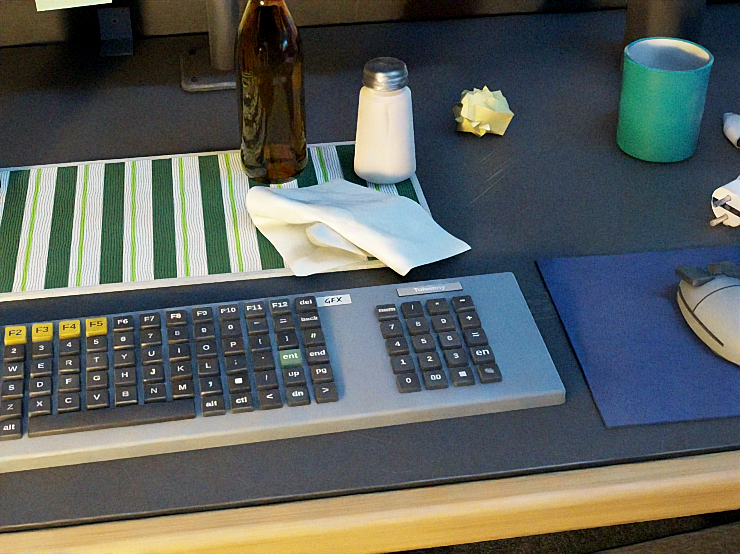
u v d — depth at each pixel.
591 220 1.061
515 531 0.789
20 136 1.194
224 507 0.777
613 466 0.804
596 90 1.278
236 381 0.847
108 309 0.951
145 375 0.851
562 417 0.844
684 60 1.156
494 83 1.292
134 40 1.390
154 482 0.791
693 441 0.823
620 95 1.148
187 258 1.004
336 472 0.799
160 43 1.382
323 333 0.889
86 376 0.849
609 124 1.213
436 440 0.824
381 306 0.913
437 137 1.190
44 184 1.107
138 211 1.067
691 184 1.113
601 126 1.209
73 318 0.905
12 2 1.362
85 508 0.771
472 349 0.876
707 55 1.124
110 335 0.890
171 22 1.405
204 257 1.006
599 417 0.844
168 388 0.846
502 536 0.790
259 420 0.823
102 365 0.858
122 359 0.863
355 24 1.442
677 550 1.127
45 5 1.136
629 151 1.152
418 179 1.121
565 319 0.934
